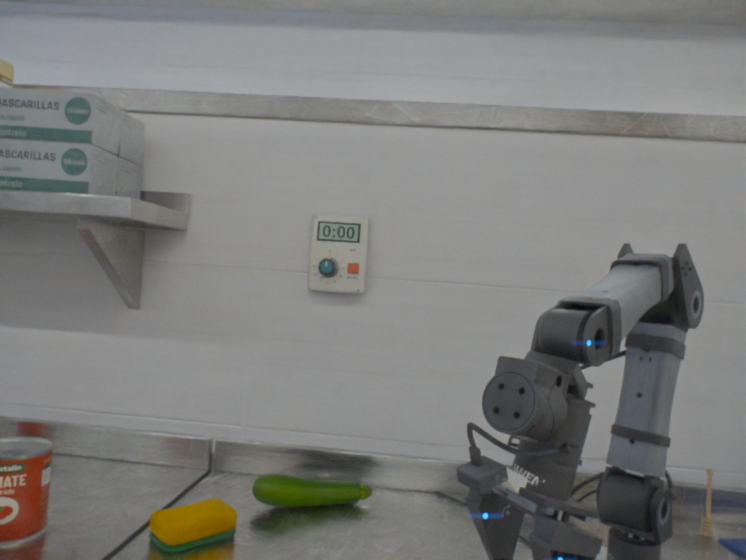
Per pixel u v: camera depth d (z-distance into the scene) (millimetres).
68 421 1248
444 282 1181
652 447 756
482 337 1173
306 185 1205
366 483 1129
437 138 1182
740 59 3564
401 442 1187
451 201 1179
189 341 1225
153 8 3886
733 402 1131
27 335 1256
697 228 1138
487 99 3694
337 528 930
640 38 3615
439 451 1180
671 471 1141
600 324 628
